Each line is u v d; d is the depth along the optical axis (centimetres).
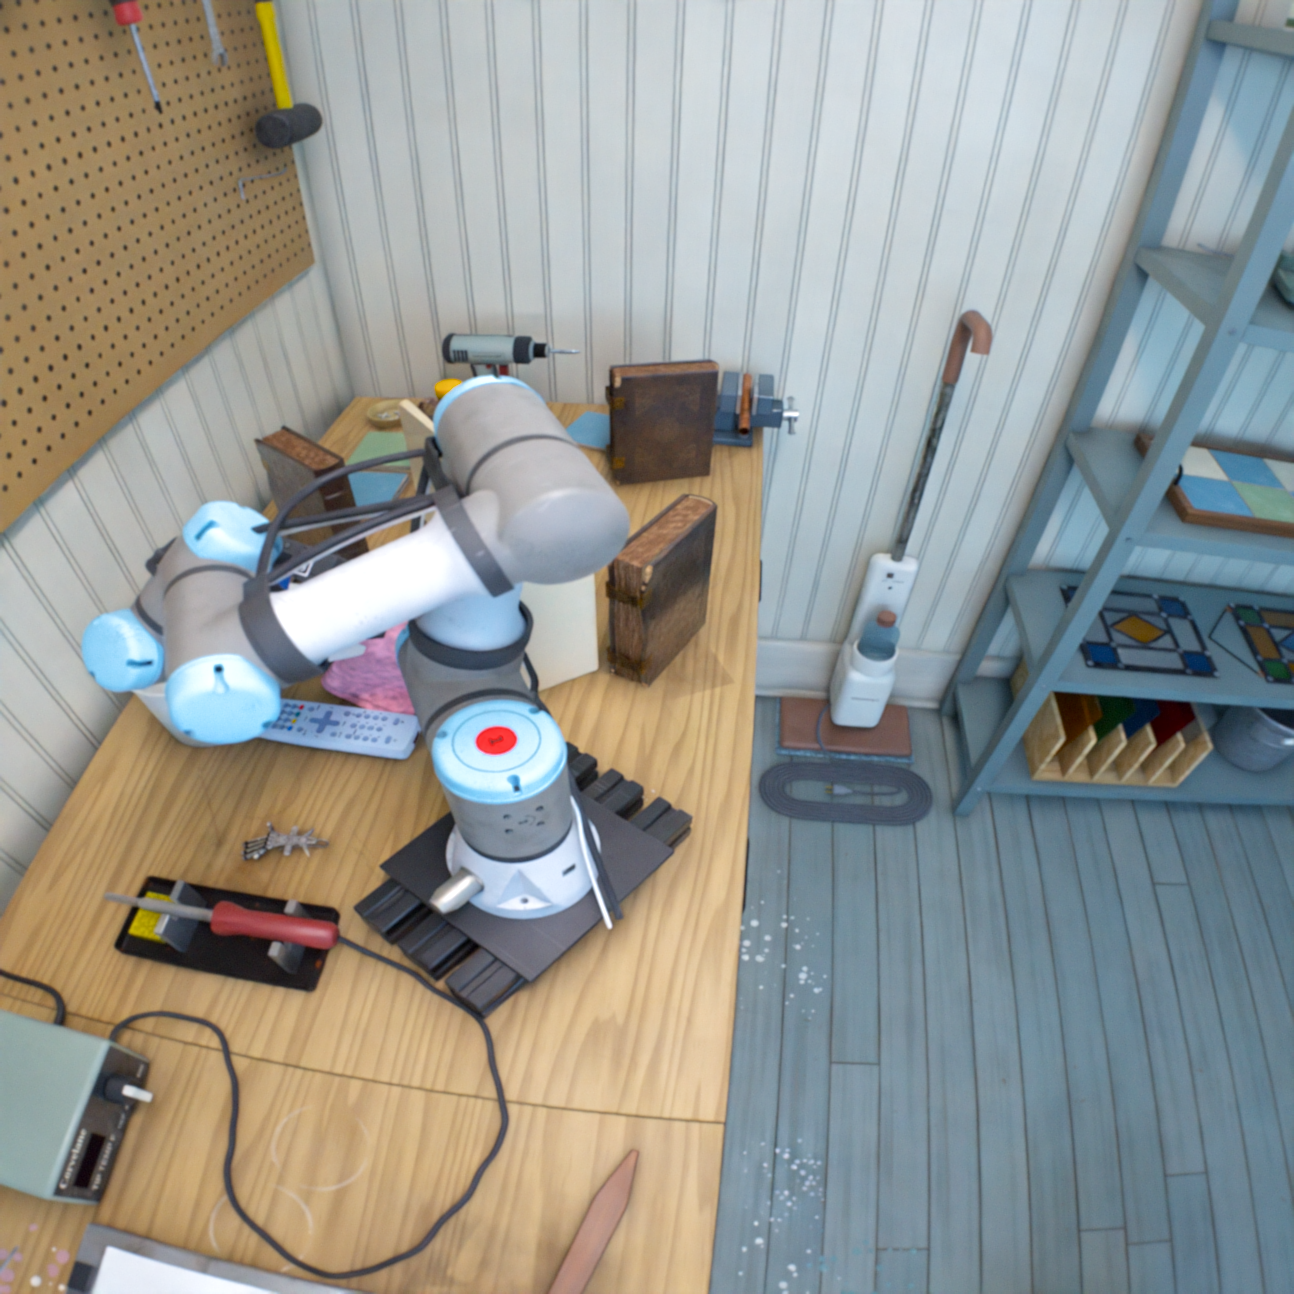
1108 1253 112.3
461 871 67.7
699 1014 68.6
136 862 76.8
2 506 68.8
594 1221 54.8
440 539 45.7
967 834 177.7
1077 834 177.3
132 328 82.7
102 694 90.6
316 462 94.8
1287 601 161.2
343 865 78.2
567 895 69.3
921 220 115.0
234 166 93.1
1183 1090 133.5
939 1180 124.5
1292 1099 129.6
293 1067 63.3
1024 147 103.2
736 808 84.4
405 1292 50.4
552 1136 60.5
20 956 68.0
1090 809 182.2
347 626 46.2
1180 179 97.8
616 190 116.3
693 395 114.8
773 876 170.3
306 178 115.3
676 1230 55.0
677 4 92.6
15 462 69.5
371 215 121.5
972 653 183.3
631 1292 51.3
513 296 132.5
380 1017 67.3
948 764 191.6
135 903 68.4
